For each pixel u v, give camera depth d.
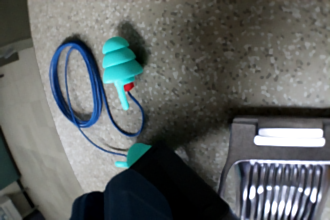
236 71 0.143
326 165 0.116
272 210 0.153
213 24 0.138
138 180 0.097
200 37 0.147
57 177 2.647
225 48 0.141
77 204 0.090
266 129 0.132
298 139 0.129
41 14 0.221
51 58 0.237
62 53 0.223
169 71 0.168
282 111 0.137
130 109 0.202
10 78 2.448
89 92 0.222
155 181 0.138
